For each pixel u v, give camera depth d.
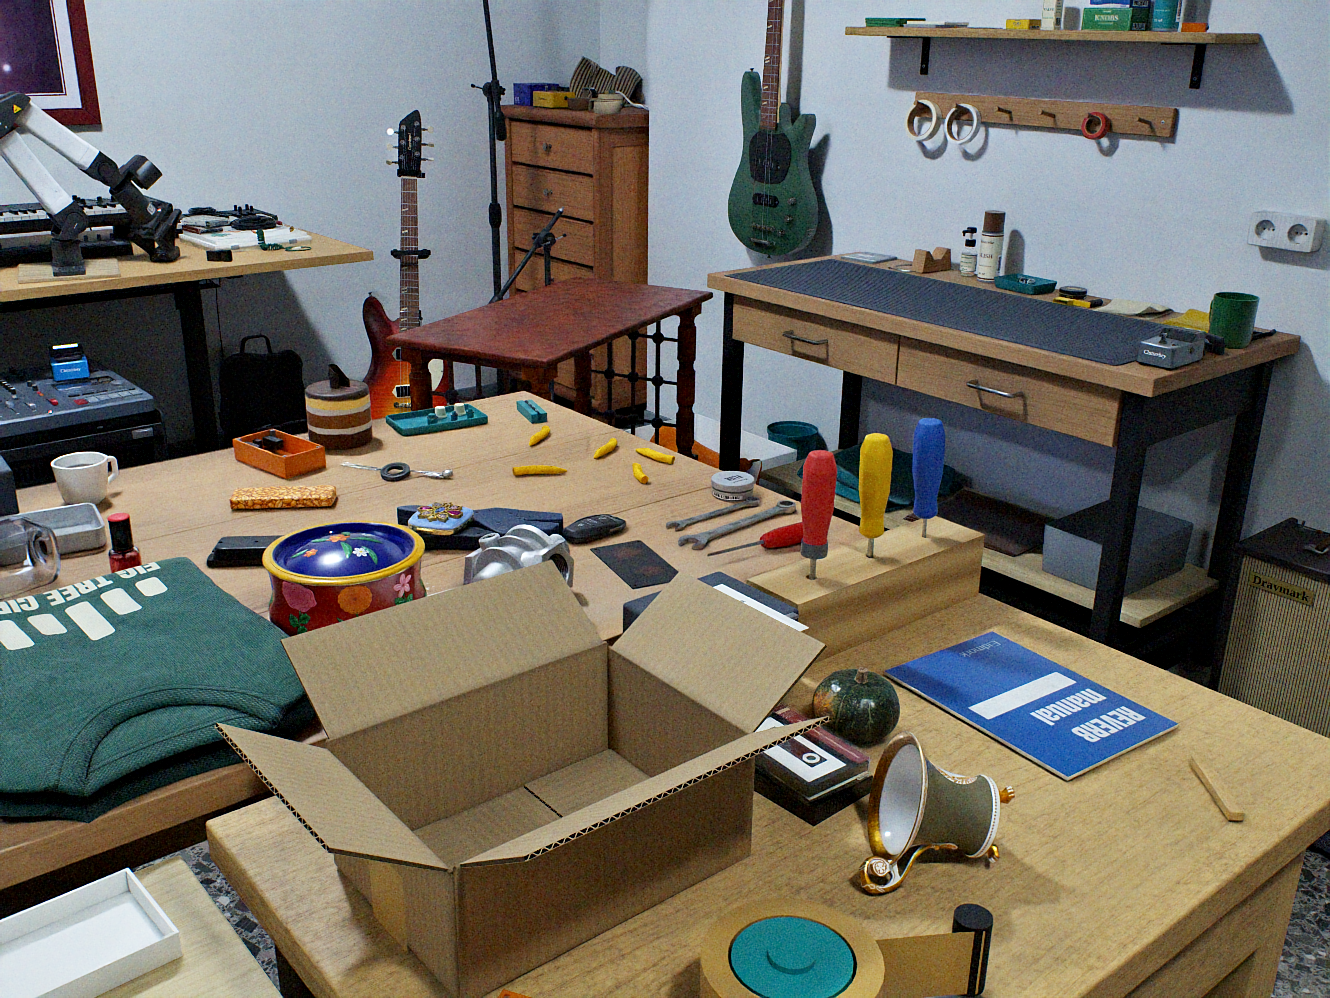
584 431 1.783
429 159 3.511
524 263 3.795
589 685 1.001
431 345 2.455
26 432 2.685
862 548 1.272
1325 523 2.590
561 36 4.388
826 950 0.744
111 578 1.214
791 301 2.862
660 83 3.900
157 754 0.953
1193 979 0.971
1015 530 2.950
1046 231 2.951
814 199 3.395
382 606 1.148
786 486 3.265
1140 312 2.662
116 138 3.569
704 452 3.671
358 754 0.878
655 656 0.972
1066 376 2.367
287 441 1.666
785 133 3.393
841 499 3.143
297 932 0.831
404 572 1.156
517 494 1.544
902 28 2.939
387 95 4.045
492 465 1.643
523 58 4.319
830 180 3.441
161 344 3.815
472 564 1.243
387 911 0.826
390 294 4.255
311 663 0.892
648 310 2.756
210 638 1.104
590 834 0.797
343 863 0.875
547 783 0.985
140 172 2.990
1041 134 2.906
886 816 0.932
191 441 3.949
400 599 1.162
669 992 0.784
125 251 3.185
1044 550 2.725
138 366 3.790
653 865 0.845
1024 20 2.794
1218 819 0.963
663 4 3.811
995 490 3.233
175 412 3.902
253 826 0.939
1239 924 1.003
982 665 1.177
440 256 4.334
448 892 0.741
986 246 2.971
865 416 3.532
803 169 3.393
